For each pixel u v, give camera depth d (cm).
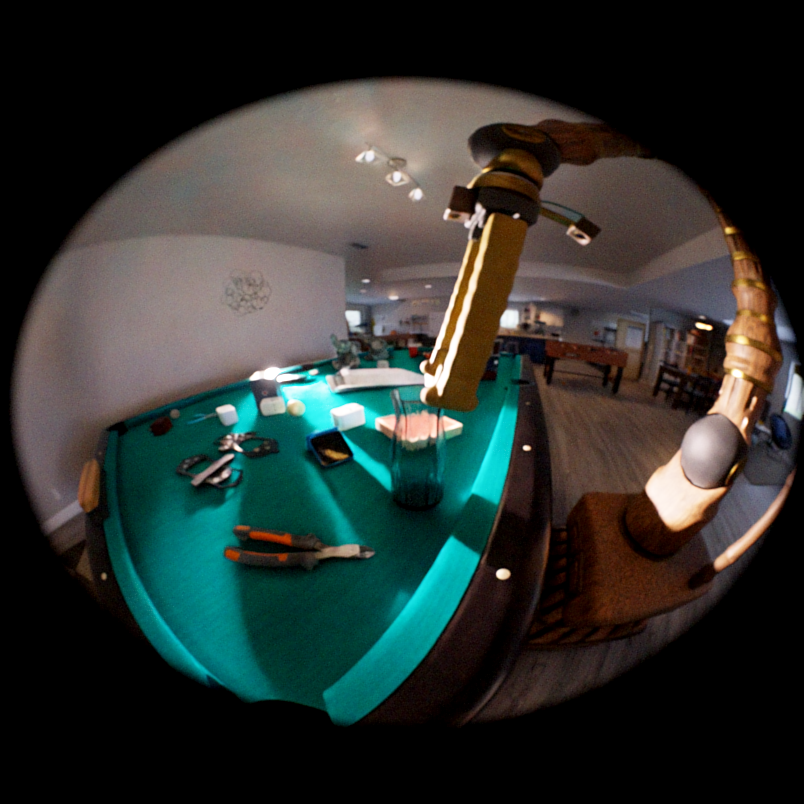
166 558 13.7
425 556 22.5
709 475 12.0
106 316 58.7
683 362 286.3
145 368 104.4
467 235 186.5
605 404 255.3
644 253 105.8
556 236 146.7
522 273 266.7
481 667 5.4
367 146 44.0
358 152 49.2
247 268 157.4
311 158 47.8
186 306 121.7
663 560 13.8
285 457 44.2
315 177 69.7
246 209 87.2
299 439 52.1
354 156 52.8
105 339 64.6
